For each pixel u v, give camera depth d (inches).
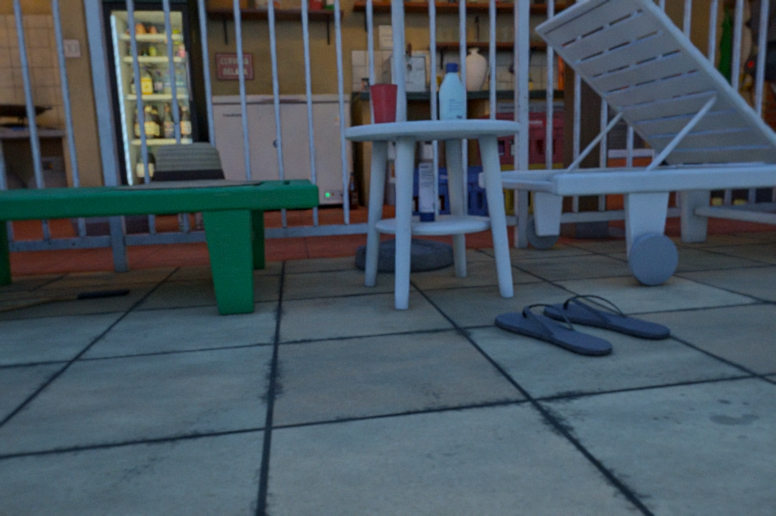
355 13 194.02
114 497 23.79
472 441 27.54
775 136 61.76
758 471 24.15
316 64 194.31
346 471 25.21
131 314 54.31
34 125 73.35
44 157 170.31
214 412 31.79
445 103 59.76
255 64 190.93
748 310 48.72
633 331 42.44
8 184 168.41
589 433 27.95
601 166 87.87
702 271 65.45
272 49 76.91
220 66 188.67
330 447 27.41
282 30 190.83
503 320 45.95
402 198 52.17
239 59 76.38
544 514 21.71
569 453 26.12
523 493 23.11
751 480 23.50
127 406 32.99
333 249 92.12
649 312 49.11
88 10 71.99
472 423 29.43
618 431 28.06
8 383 37.28
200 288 65.19
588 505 22.18
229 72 189.43
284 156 171.70
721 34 196.23
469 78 184.53
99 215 49.53
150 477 25.25
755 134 63.15
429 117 203.73
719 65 197.66
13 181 169.93
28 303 58.72
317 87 195.50
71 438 29.23
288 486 24.18
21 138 168.14
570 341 40.14
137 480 25.04
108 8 158.58
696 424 28.52
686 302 52.02
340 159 174.71
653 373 35.36
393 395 33.31
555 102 187.26
